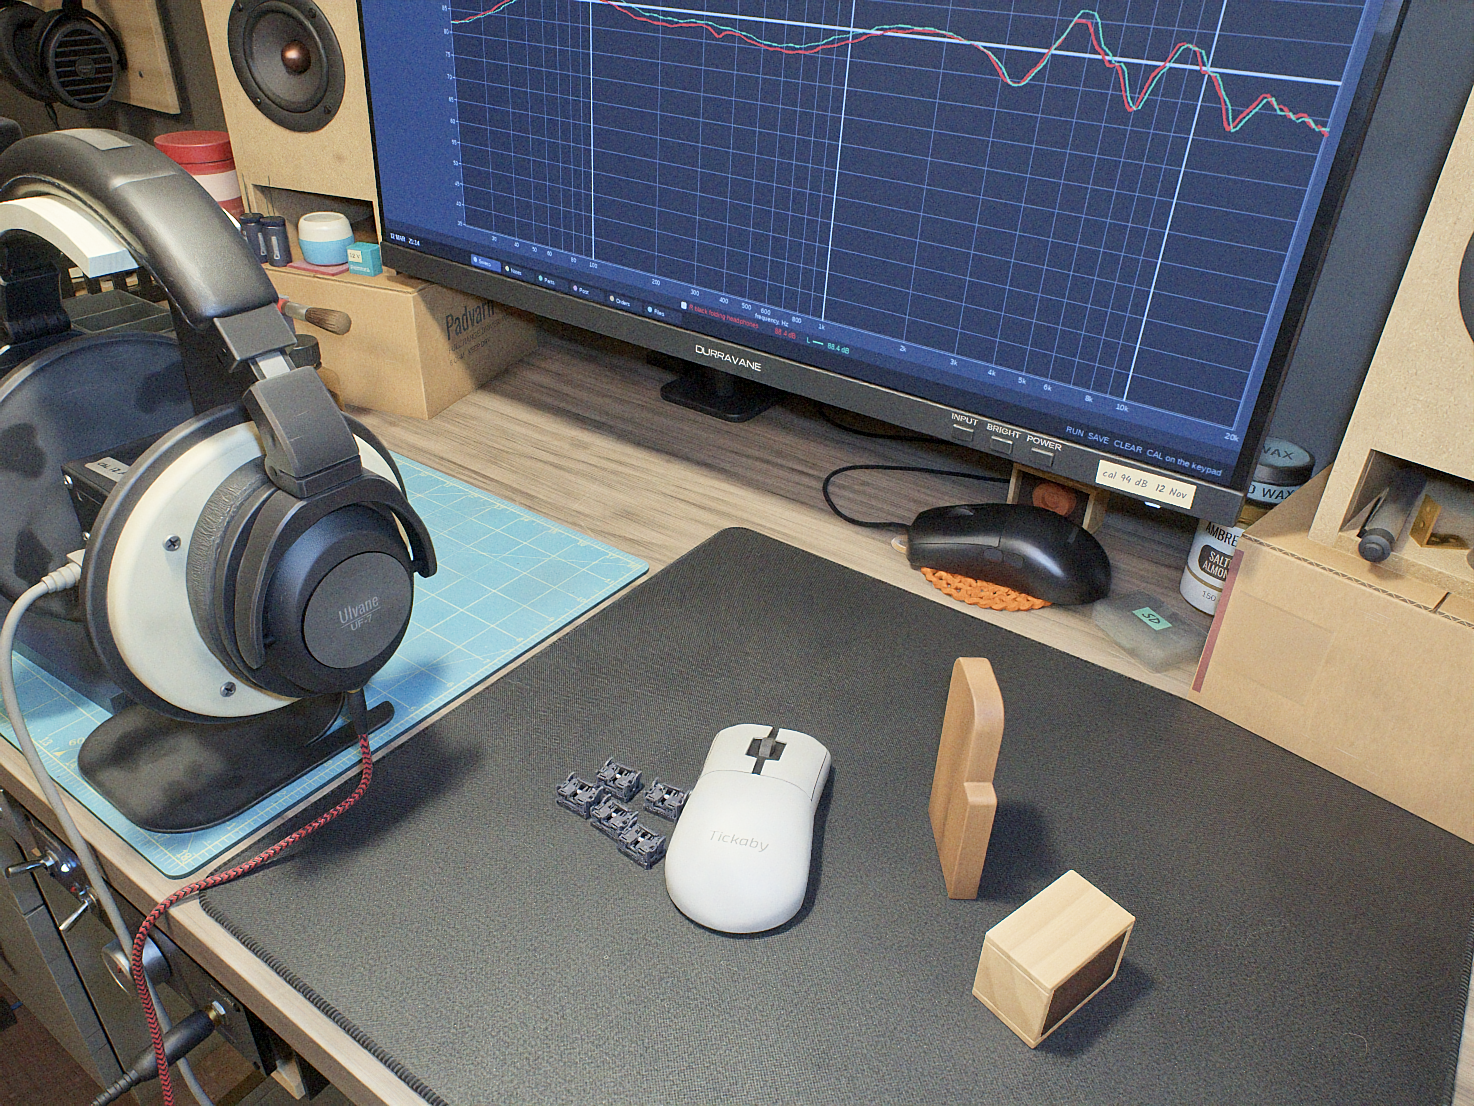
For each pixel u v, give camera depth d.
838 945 0.435
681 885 0.439
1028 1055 0.396
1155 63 0.447
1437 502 0.488
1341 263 0.673
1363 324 0.680
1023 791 0.513
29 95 1.332
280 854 0.465
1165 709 0.569
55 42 1.239
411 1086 0.379
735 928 0.432
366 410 0.860
